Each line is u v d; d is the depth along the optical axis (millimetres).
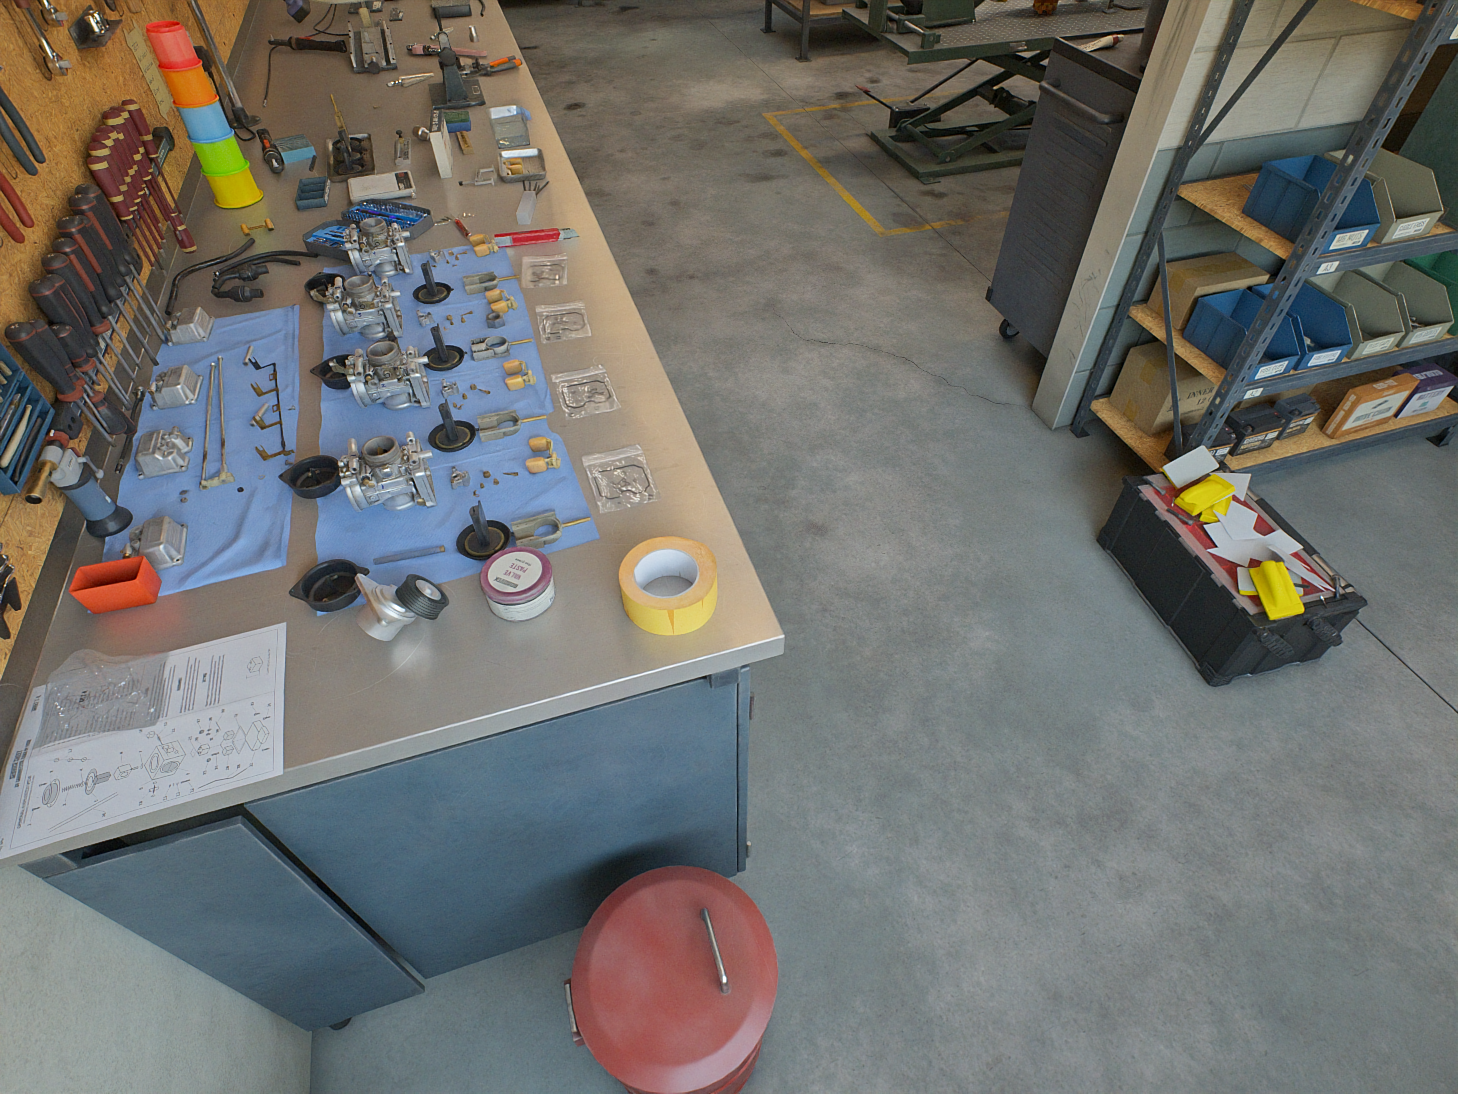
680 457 1192
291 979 1204
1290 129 2088
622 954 1127
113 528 1074
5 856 780
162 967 1067
